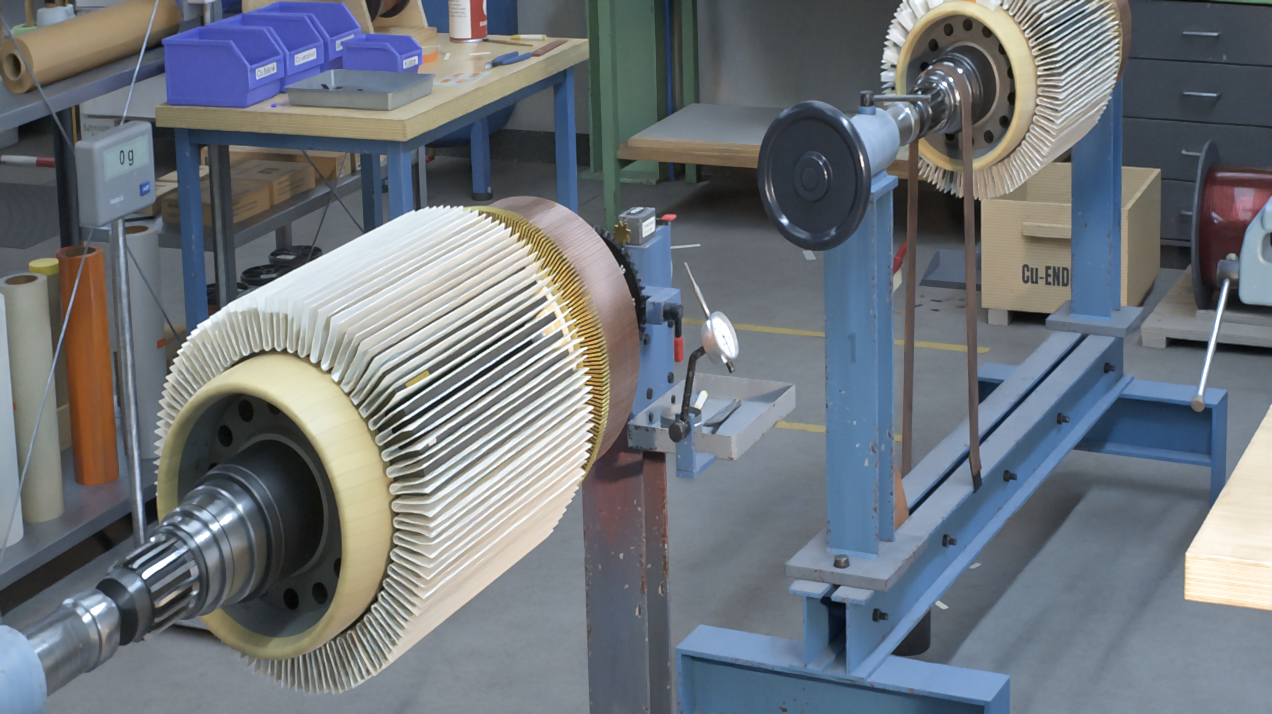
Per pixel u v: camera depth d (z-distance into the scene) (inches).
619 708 146.75
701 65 355.78
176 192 247.11
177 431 110.23
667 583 147.41
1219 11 292.46
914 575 183.75
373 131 212.84
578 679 198.74
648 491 146.68
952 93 184.81
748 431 138.50
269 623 112.27
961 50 189.79
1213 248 270.91
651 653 148.79
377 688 198.54
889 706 174.91
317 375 109.71
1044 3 191.08
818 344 279.91
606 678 146.73
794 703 178.44
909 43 191.52
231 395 110.45
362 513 107.89
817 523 228.47
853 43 345.11
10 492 214.89
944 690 170.85
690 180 354.22
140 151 214.67
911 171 188.71
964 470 194.64
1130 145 300.60
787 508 232.39
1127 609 206.57
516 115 370.38
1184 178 298.44
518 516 118.51
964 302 293.03
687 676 180.96
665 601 147.66
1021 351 274.33
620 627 145.61
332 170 259.15
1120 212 227.91
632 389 131.28
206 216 242.77
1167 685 192.27
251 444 111.33
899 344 278.51
